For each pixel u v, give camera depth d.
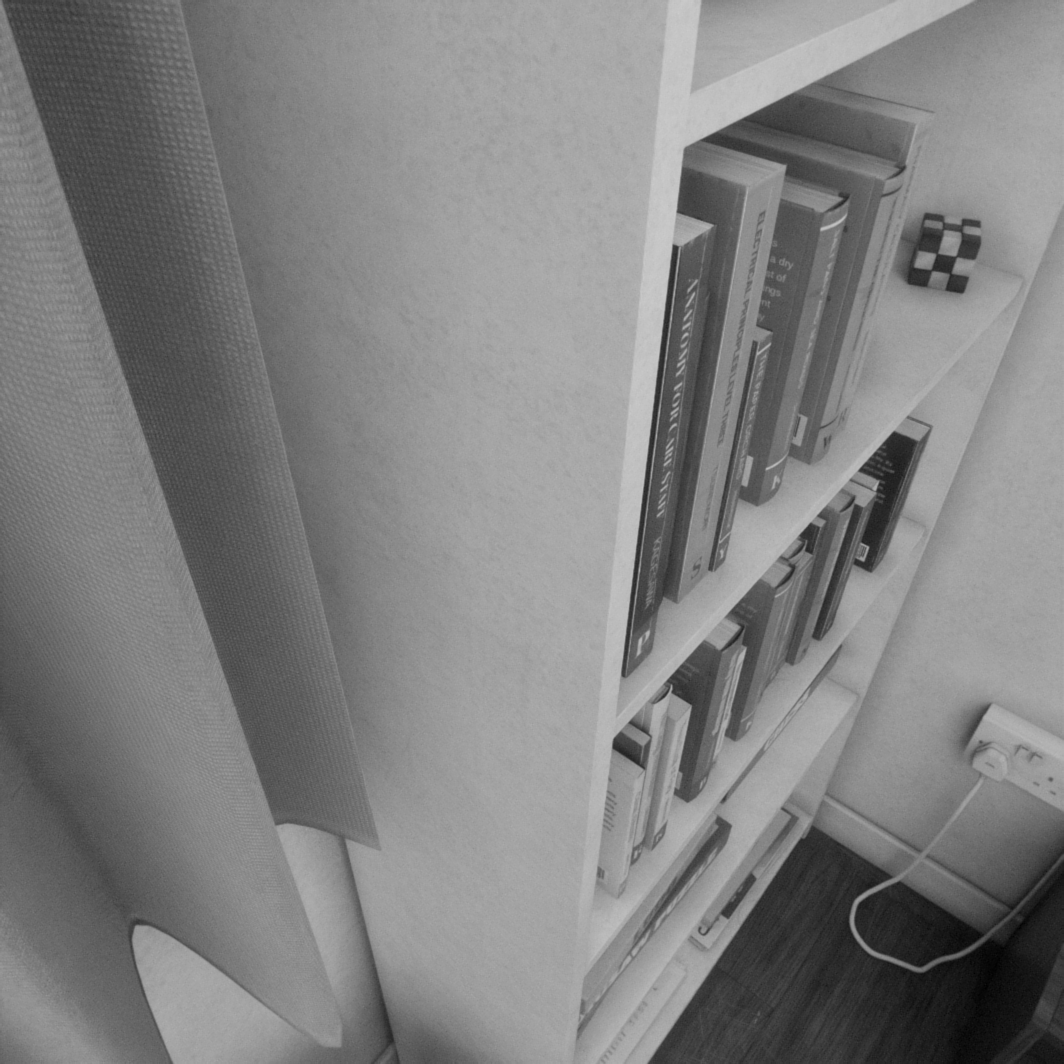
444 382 0.430
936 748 1.435
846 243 0.605
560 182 0.326
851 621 1.062
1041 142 0.877
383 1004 1.263
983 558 1.209
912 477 1.049
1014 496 1.136
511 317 0.378
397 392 0.459
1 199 0.214
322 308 0.463
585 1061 1.034
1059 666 1.218
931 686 1.377
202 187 0.335
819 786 1.590
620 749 0.710
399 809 0.776
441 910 0.846
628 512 0.406
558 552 0.442
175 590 0.297
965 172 0.935
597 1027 1.061
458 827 0.711
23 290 0.231
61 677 0.396
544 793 0.585
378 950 1.080
